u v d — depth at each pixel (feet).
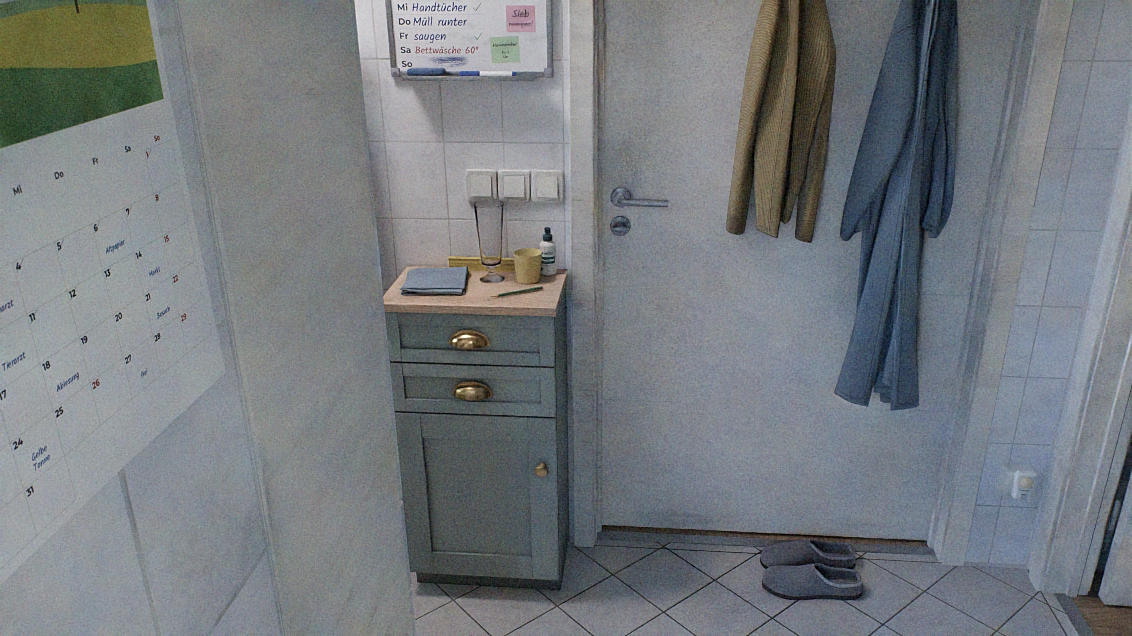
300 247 2.596
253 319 2.304
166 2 1.830
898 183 7.025
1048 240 7.251
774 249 7.796
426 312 6.984
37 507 1.459
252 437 2.277
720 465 8.679
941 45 6.718
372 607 3.376
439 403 7.337
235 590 2.210
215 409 2.083
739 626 7.746
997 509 8.248
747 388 8.335
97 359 1.605
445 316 7.029
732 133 7.446
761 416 8.433
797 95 6.856
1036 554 8.140
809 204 7.160
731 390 8.358
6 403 1.382
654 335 8.215
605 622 7.806
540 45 7.006
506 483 7.608
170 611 1.910
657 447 8.667
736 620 7.815
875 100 6.916
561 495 7.910
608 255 7.959
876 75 7.165
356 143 3.052
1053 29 6.603
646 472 8.786
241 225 2.222
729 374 8.297
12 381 1.394
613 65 7.324
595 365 8.061
